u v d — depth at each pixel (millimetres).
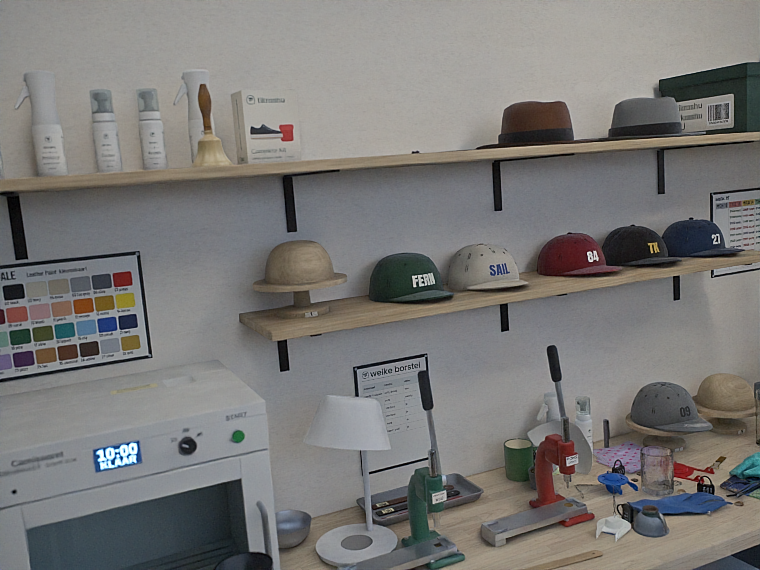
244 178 1743
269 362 1814
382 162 1528
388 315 1624
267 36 1732
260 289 1619
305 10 1764
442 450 2048
